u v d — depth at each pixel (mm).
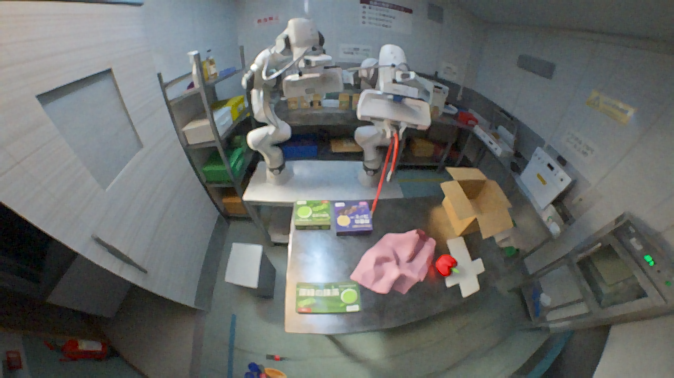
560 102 469
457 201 609
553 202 587
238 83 1791
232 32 1300
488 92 1545
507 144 1255
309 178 1178
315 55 424
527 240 978
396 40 1567
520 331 481
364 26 1472
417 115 394
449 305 430
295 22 351
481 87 1662
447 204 763
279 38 415
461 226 630
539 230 824
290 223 1436
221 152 1021
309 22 356
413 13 1245
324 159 2146
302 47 405
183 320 805
